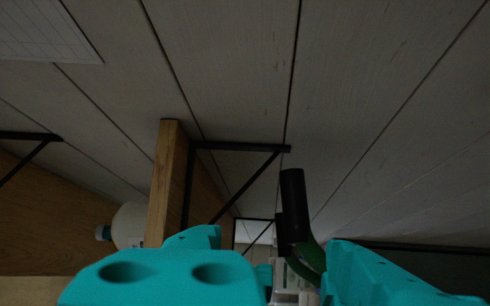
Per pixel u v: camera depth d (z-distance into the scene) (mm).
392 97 380
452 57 307
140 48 325
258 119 456
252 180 533
